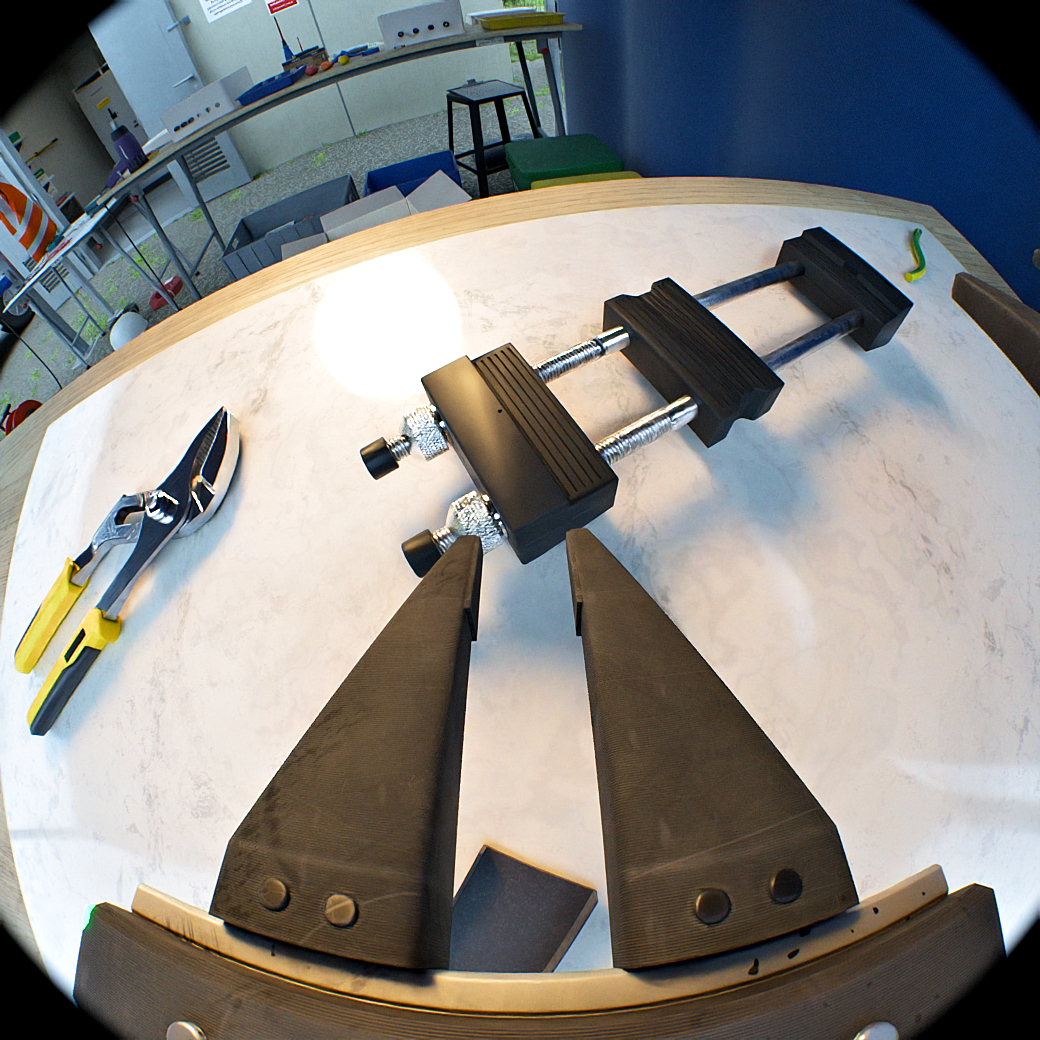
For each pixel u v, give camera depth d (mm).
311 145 2373
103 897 114
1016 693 113
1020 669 116
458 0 749
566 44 1179
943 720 120
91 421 252
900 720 125
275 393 222
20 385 1978
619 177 976
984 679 121
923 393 180
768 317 208
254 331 250
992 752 106
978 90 149
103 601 168
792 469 172
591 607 83
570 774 138
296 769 54
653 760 54
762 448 178
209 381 238
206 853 130
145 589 184
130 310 1781
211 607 176
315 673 161
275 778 53
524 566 169
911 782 113
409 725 62
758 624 150
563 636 158
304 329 241
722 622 152
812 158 495
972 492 155
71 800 138
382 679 70
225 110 871
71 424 258
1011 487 151
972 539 146
